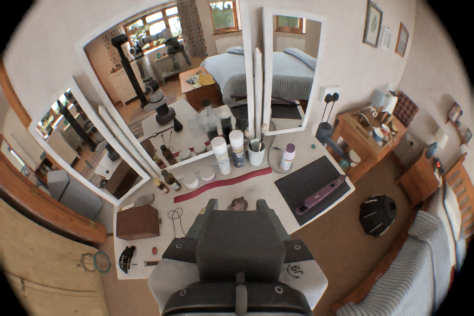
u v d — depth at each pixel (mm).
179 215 516
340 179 473
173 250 66
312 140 651
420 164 629
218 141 474
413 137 822
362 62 508
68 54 149
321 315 576
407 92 714
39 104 159
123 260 383
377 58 488
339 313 394
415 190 715
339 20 306
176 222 501
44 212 444
